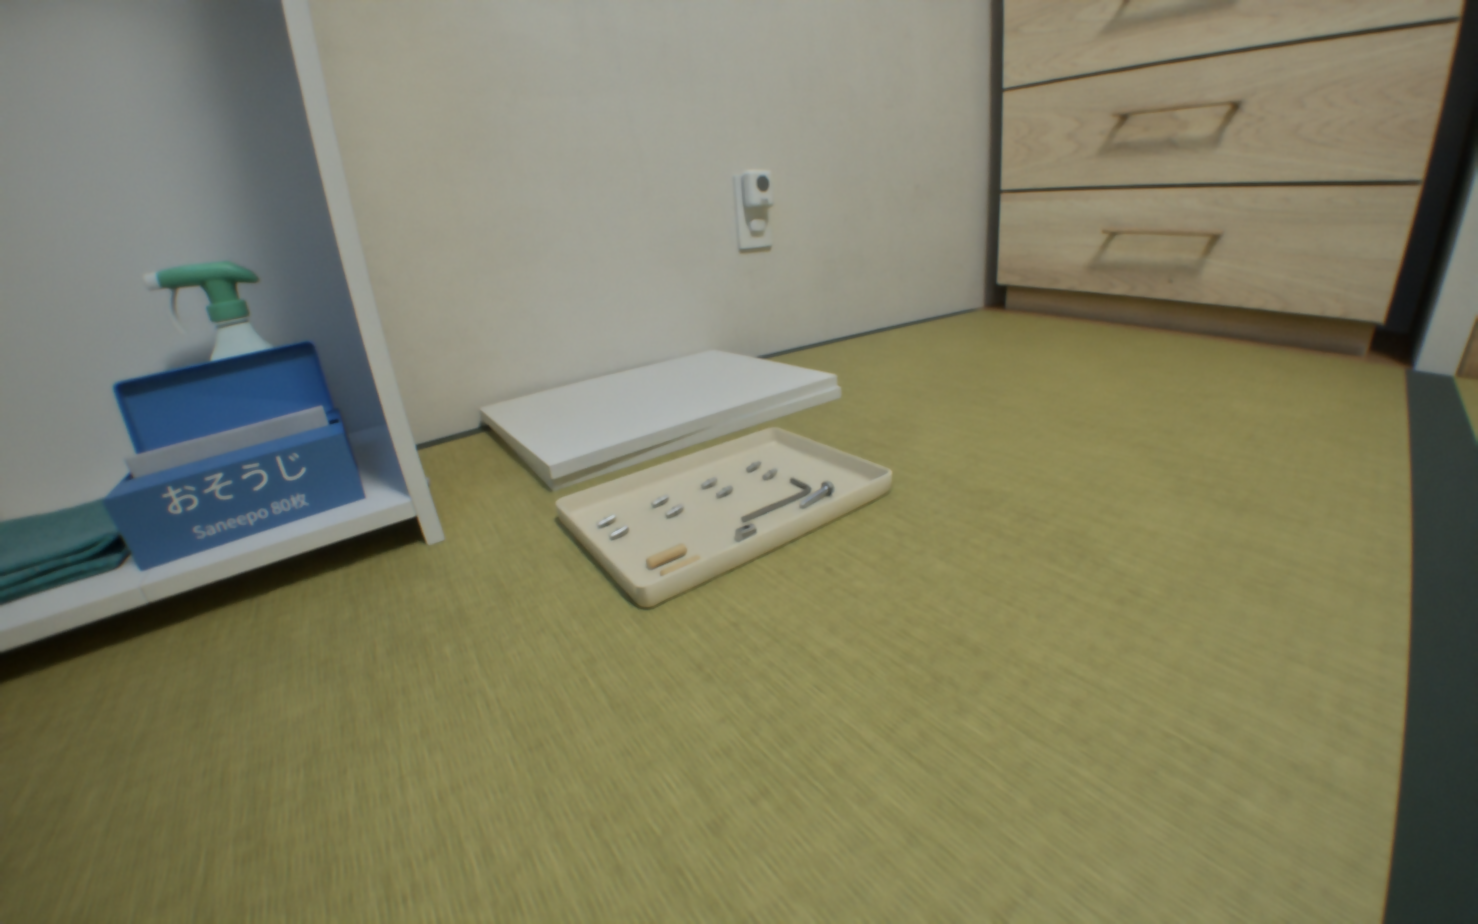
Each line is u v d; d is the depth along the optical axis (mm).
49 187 386
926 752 229
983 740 231
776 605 338
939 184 1138
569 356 771
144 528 328
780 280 955
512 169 652
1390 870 150
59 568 319
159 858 188
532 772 233
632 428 575
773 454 551
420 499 419
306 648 317
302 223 517
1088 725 230
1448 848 151
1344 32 639
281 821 207
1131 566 334
